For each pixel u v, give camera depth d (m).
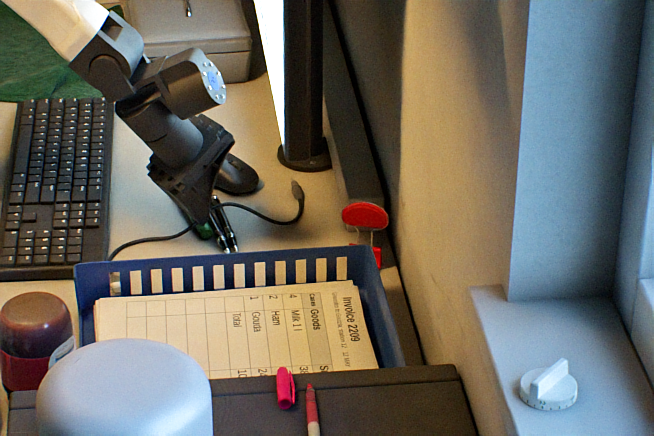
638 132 1.374
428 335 1.911
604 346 1.419
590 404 1.353
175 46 2.456
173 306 1.968
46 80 2.465
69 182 2.221
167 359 1.394
